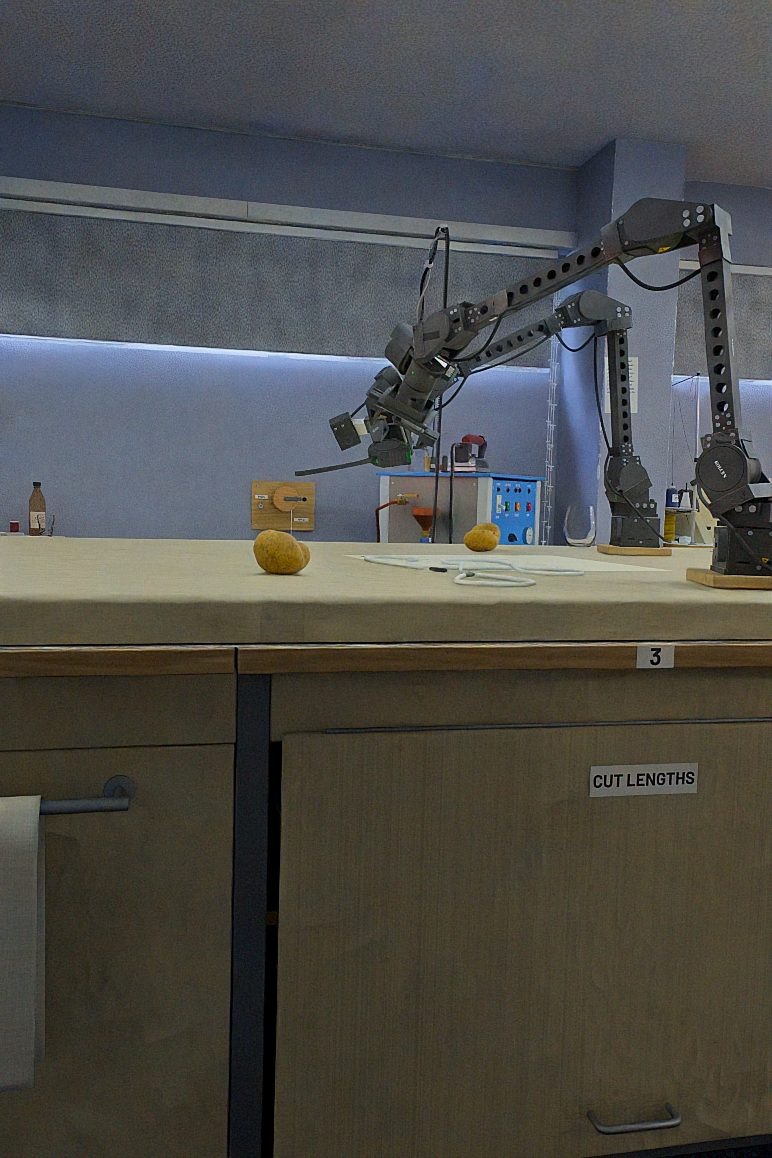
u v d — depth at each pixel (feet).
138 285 11.905
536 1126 4.022
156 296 11.966
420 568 4.907
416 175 12.461
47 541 6.712
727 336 4.490
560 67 9.990
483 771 3.817
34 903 3.300
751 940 4.162
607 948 4.019
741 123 11.349
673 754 4.006
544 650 3.700
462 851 3.830
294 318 12.381
